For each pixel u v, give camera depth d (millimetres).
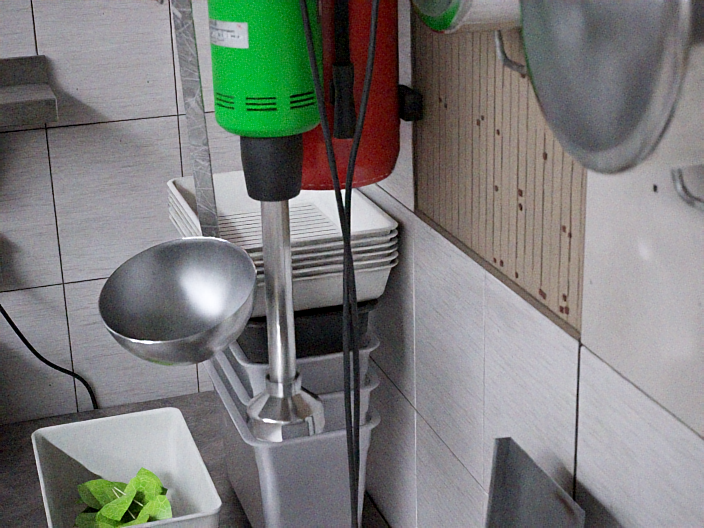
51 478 1731
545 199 1129
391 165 1360
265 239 1246
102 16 1880
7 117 1750
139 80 1928
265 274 1262
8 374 2010
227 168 2017
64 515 1734
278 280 1256
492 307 1265
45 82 1866
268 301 1269
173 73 1941
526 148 1153
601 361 1057
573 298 1101
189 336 1288
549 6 792
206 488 1583
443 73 1321
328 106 1292
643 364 988
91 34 1883
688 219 899
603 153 758
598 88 746
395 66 1331
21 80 1854
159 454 1774
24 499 1783
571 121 784
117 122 1938
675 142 711
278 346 1281
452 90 1303
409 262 1488
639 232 967
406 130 1438
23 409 2037
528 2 819
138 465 1768
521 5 839
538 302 1164
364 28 1277
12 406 2029
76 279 1996
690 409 931
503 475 1142
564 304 1119
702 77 678
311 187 1330
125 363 2067
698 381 915
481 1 962
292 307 1276
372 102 1308
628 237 984
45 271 1976
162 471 1781
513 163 1183
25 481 1832
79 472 1744
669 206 921
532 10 815
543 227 1140
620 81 720
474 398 1345
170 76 1941
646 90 695
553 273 1132
